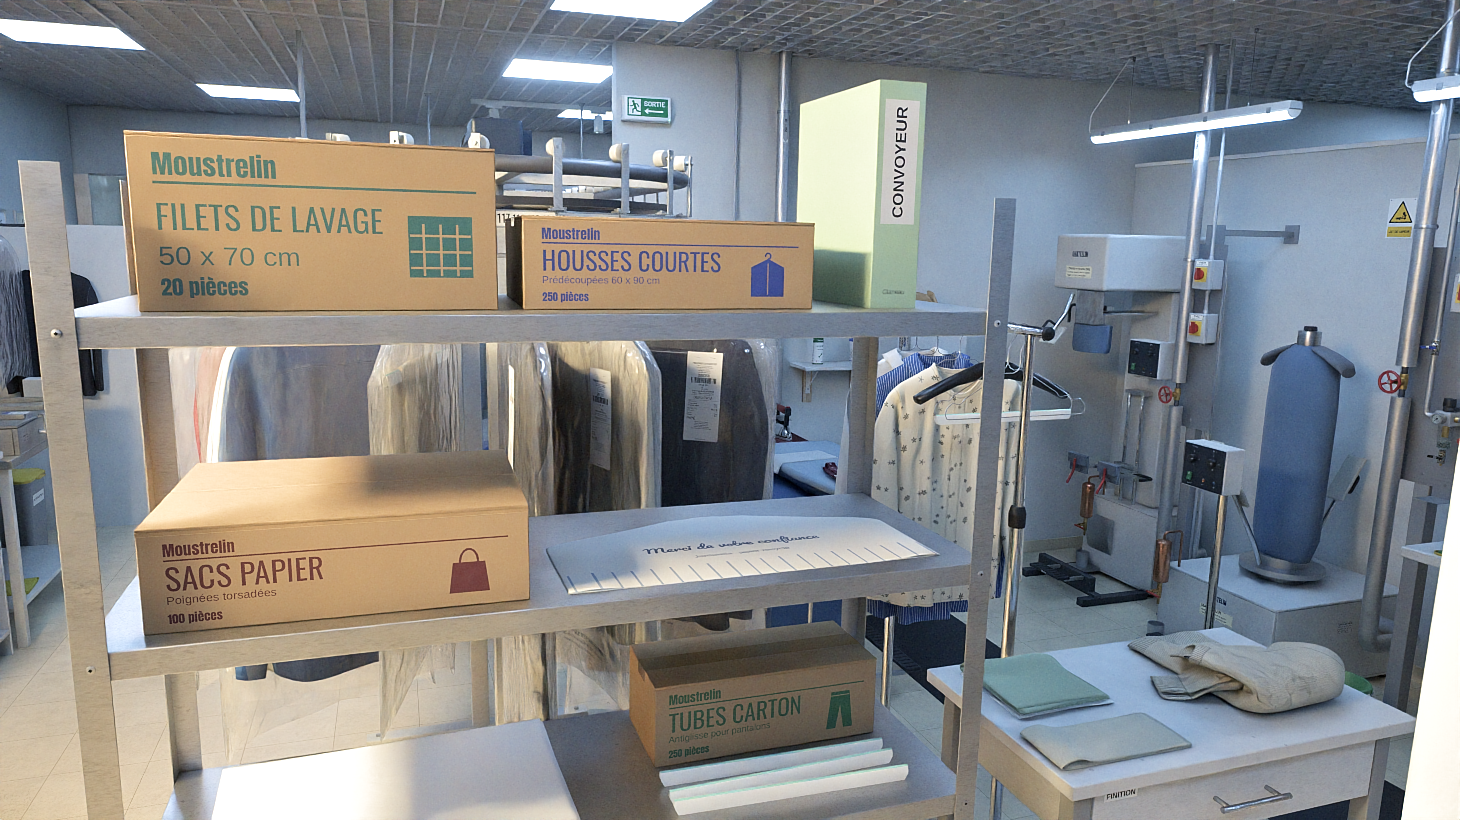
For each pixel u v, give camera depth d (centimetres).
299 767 154.0
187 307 111.5
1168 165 543.8
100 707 110.0
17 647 427.8
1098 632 468.1
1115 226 569.9
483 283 122.3
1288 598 405.8
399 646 120.2
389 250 117.8
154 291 110.1
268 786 148.6
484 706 358.4
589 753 162.5
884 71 506.0
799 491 406.7
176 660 112.0
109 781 111.6
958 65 505.5
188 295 111.3
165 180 108.6
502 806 144.6
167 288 110.4
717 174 486.3
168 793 319.3
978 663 149.5
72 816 305.8
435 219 119.0
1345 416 448.0
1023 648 447.8
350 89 639.3
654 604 130.4
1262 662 202.1
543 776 152.8
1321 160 454.4
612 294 127.9
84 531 106.4
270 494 128.3
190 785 150.9
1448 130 345.7
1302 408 409.9
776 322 129.2
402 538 121.5
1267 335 486.4
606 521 164.1
